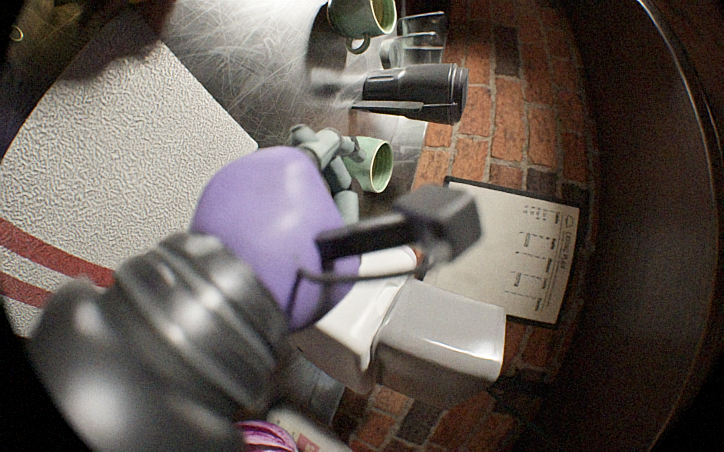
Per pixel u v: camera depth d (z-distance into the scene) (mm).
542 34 384
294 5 160
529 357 227
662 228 100
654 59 104
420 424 245
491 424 197
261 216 63
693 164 64
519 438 155
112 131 60
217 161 126
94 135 51
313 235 72
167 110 87
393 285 170
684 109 71
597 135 276
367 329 129
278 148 87
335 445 166
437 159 412
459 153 397
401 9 365
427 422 242
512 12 439
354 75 278
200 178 116
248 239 56
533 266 274
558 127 323
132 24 52
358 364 127
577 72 324
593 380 111
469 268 319
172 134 94
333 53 230
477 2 501
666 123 102
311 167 89
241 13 120
